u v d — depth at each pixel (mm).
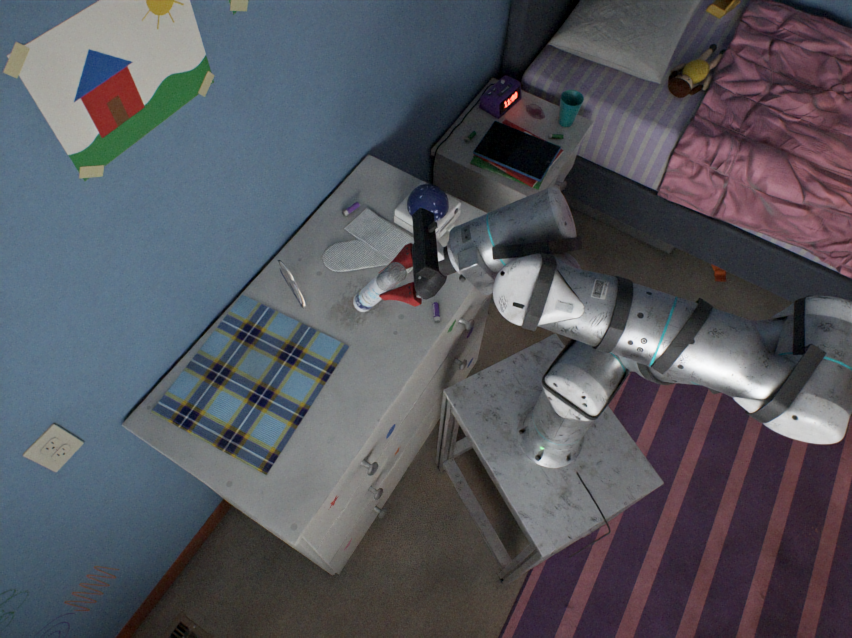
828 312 796
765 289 2332
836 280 2126
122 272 1074
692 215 2248
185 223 1155
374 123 1614
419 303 1071
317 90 1318
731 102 2134
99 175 931
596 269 2506
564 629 1868
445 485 2069
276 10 1092
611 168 2318
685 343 794
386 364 1350
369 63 1449
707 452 2146
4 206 824
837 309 794
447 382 1876
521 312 862
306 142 1378
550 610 1892
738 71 2213
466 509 2033
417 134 1890
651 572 1952
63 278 968
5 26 718
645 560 1969
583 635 1862
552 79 2200
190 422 1272
